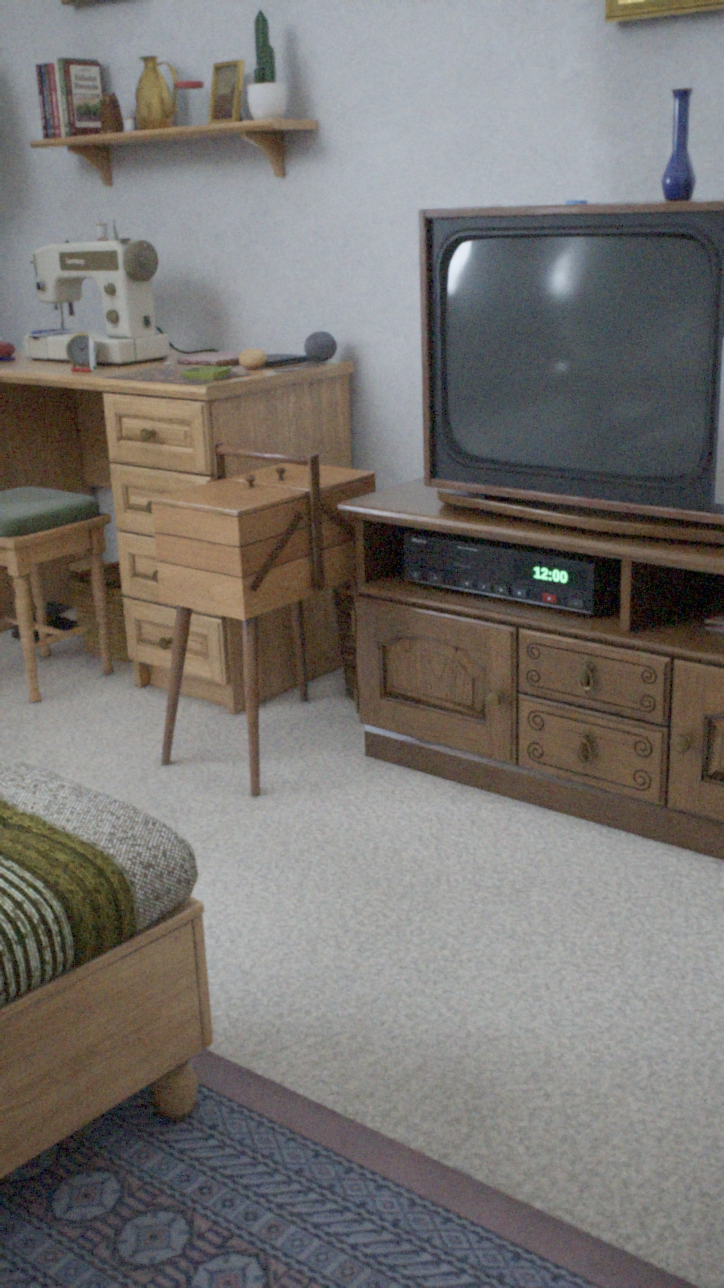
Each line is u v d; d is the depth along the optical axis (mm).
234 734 2945
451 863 2342
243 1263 1469
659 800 2339
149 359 3319
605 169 2622
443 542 2563
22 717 3092
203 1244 1498
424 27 2792
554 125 2665
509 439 2362
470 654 2520
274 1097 1739
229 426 2877
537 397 2295
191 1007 1643
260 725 2990
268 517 2545
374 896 2242
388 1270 1452
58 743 2934
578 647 2358
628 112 2560
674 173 2145
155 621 3108
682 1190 1561
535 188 2730
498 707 2511
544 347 2258
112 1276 1459
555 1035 1855
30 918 1430
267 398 2954
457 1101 1729
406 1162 1613
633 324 2146
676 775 2301
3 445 3619
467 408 2403
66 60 3316
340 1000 1956
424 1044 1847
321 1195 1565
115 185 3507
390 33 2848
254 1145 1652
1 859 1512
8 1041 1437
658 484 2192
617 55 2543
